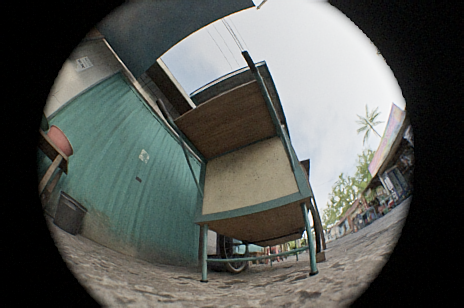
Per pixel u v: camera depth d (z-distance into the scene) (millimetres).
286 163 695
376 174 4812
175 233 1873
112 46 1091
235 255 1404
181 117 750
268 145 832
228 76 1553
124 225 1152
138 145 1762
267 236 1112
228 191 770
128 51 1265
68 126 692
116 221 1080
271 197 627
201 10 901
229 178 824
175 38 1254
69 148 525
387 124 2715
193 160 3102
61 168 519
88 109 957
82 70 725
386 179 3716
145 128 1990
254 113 737
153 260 1287
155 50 1365
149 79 2148
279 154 752
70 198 440
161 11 809
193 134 846
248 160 838
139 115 1892
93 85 984
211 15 982
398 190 2769
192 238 2172
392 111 2139
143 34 1066
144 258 1130
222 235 1034
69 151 534
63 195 396
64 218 352
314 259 370
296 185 595
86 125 947
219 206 736
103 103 1201
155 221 1627
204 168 975
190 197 2561
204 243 667
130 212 1309
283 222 786
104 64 1072
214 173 908
